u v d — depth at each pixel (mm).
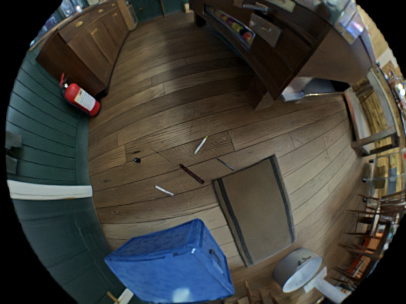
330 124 776
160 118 745
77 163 530
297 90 381
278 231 573
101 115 758
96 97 812
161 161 681
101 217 560
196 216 611
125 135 716
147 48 969
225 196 631
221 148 704
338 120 798
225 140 716
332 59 171
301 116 775
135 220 584
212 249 432
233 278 480
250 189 645
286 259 477
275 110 775
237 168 679
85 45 314
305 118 773
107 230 537
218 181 651
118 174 652
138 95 794
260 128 738
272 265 498
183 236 437
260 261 511
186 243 343
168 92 795
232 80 828
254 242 560
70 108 485
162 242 421
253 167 670
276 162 678
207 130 729
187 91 796
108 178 641
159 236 511
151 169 668
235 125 739
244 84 822
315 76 282
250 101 720
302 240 540
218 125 737
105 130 724
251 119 752
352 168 668
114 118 748
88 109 627
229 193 636
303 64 222
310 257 330
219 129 731
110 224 555
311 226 565
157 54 923
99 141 702
